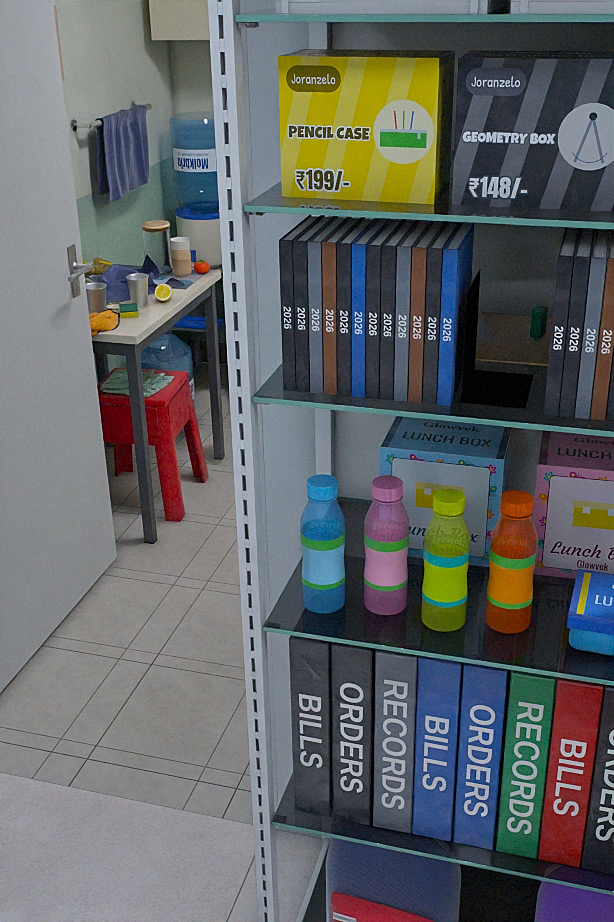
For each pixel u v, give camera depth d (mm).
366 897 1906
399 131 1268
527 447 1816
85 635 3105
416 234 1370
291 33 1633
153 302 3524
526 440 1811
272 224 1778
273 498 2018
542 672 1484
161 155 4561
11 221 2659
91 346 3151
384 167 1293
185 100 4597
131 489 3942
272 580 2103
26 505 2883
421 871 1841
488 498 1676
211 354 3964
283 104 1298
